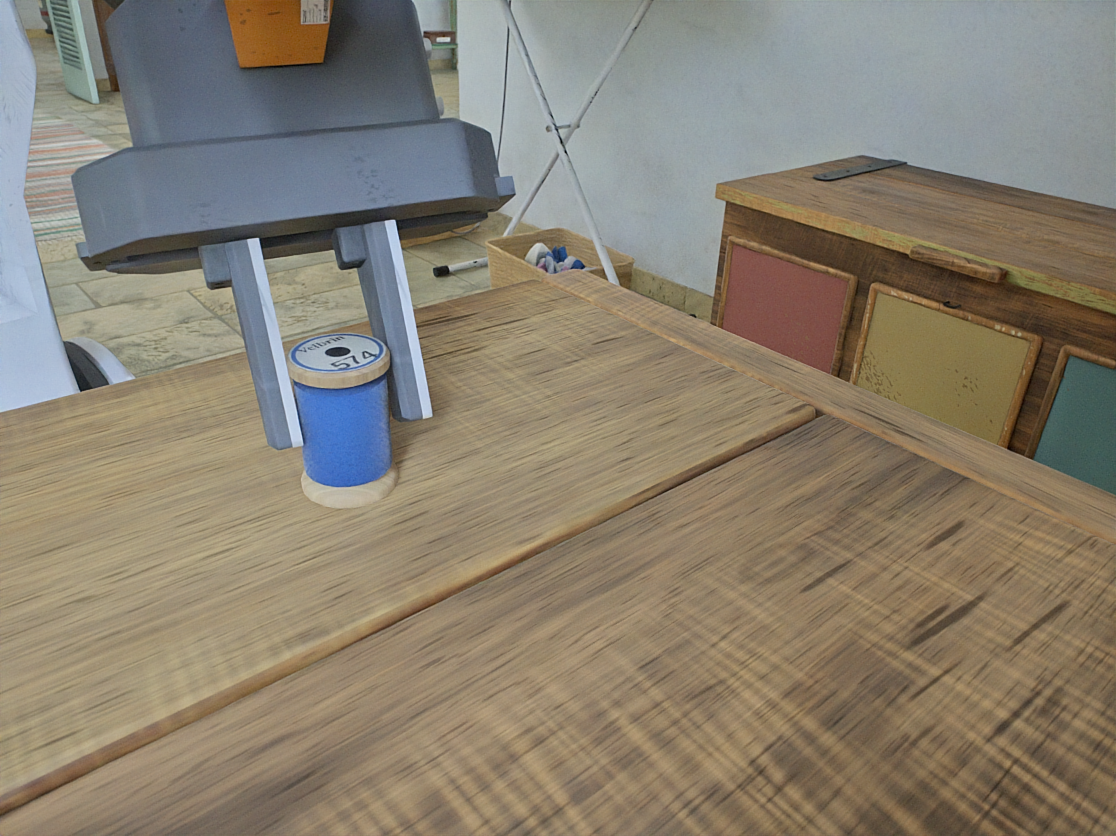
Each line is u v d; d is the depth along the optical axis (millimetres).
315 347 254
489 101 2894
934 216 1410
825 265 1448
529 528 256
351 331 379
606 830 170
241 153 229
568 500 270
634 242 2550
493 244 2509
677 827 171
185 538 246
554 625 221
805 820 173
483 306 410
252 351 243
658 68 2289
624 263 2355
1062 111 1582
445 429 306
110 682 199
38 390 476
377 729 190
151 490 267
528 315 402
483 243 2946
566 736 190
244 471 278
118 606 221
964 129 1726
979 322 1264
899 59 1786
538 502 268
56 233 2870
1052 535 262
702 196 2299
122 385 327
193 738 186
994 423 1295
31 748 182
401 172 245
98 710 191
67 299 2382
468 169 252
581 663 209
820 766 185
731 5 2060
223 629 215
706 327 397
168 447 289
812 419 332
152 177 221
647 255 2523
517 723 192
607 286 440
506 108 2834
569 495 272
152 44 224
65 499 261
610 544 251
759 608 229
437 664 207
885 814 175
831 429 316
